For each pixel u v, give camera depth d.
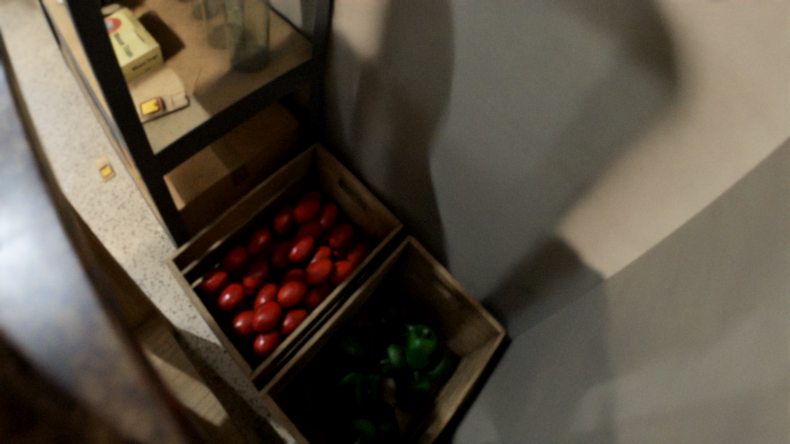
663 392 0.274
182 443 0.138
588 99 0.469
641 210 0.485
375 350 0.944
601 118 0.468
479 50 0.558
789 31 0.248
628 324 0.419
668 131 0.404
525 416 0.508
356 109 0.870
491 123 0.617
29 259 0.158
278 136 0.957
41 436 0.124
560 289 0.689
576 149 0.522
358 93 0.833
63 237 0.167
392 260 0.891
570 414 0.399
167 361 0.731
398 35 0.659
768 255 0.241
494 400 0.681
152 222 1.079
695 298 0.316
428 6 0.579
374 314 0.992
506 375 0.729
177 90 0.692
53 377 0.137
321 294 0.915
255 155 0.921
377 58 0.730
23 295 0.149
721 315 0.262
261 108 0.772
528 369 0.642
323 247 0.972
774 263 0.228
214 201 0.903
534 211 0.644
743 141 0.335
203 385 0.724
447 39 0.589
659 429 0.248
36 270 0.156
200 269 0.906
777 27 0.256
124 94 0.490
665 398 0.266
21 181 0.176
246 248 0.944
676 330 0.315
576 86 0.472
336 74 0.853
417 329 0.918
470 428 0.678
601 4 0.391
